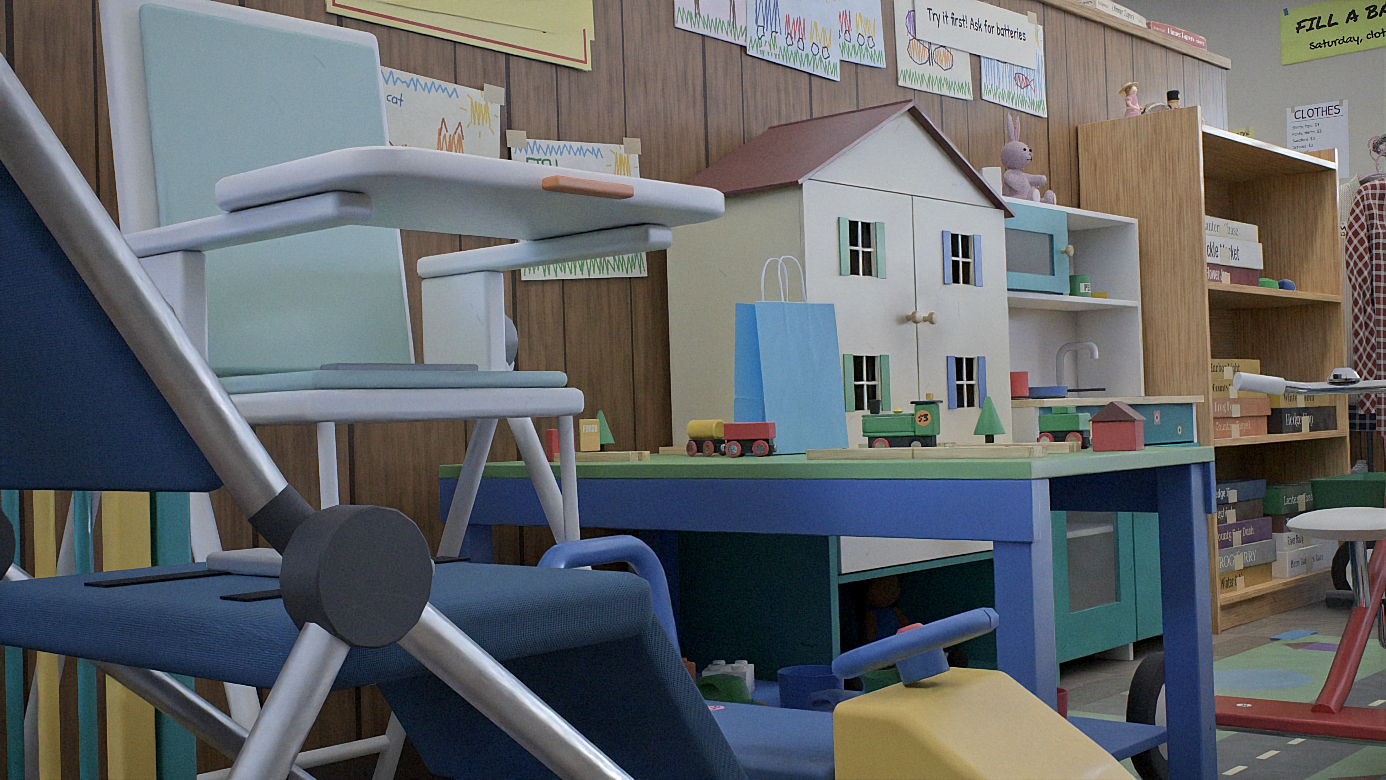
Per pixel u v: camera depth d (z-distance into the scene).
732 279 2.447
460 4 2.263
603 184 1.380
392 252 1.797
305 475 2.039
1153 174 3.553
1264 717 1.947
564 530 1.614
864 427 1.882
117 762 1.132
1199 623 1.804
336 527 0.626
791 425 2.087
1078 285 3.439
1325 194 4.155
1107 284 3.550
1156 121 3.548
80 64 1.828
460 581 0.811
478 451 1.849
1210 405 3.470
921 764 1.136
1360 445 7.011
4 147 0.570
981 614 1.208
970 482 1.556
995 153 3.400
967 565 2.875
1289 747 2.290
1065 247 3.226
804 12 2.889
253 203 1.358
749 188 2.390
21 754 1.343
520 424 1.751
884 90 3.086
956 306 2.664
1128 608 3.114
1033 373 3.449
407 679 1.042
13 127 0.568
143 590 0.817
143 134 1.609
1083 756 1.220
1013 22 3.471
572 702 0.933
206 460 0.649
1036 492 1.516
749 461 1.824
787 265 2.372
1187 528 1.806
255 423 1.442
